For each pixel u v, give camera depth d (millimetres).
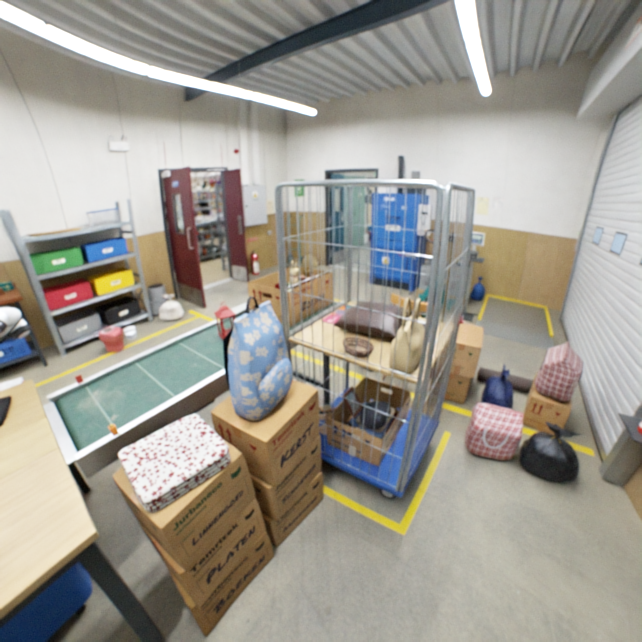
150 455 861
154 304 4279
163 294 4385
